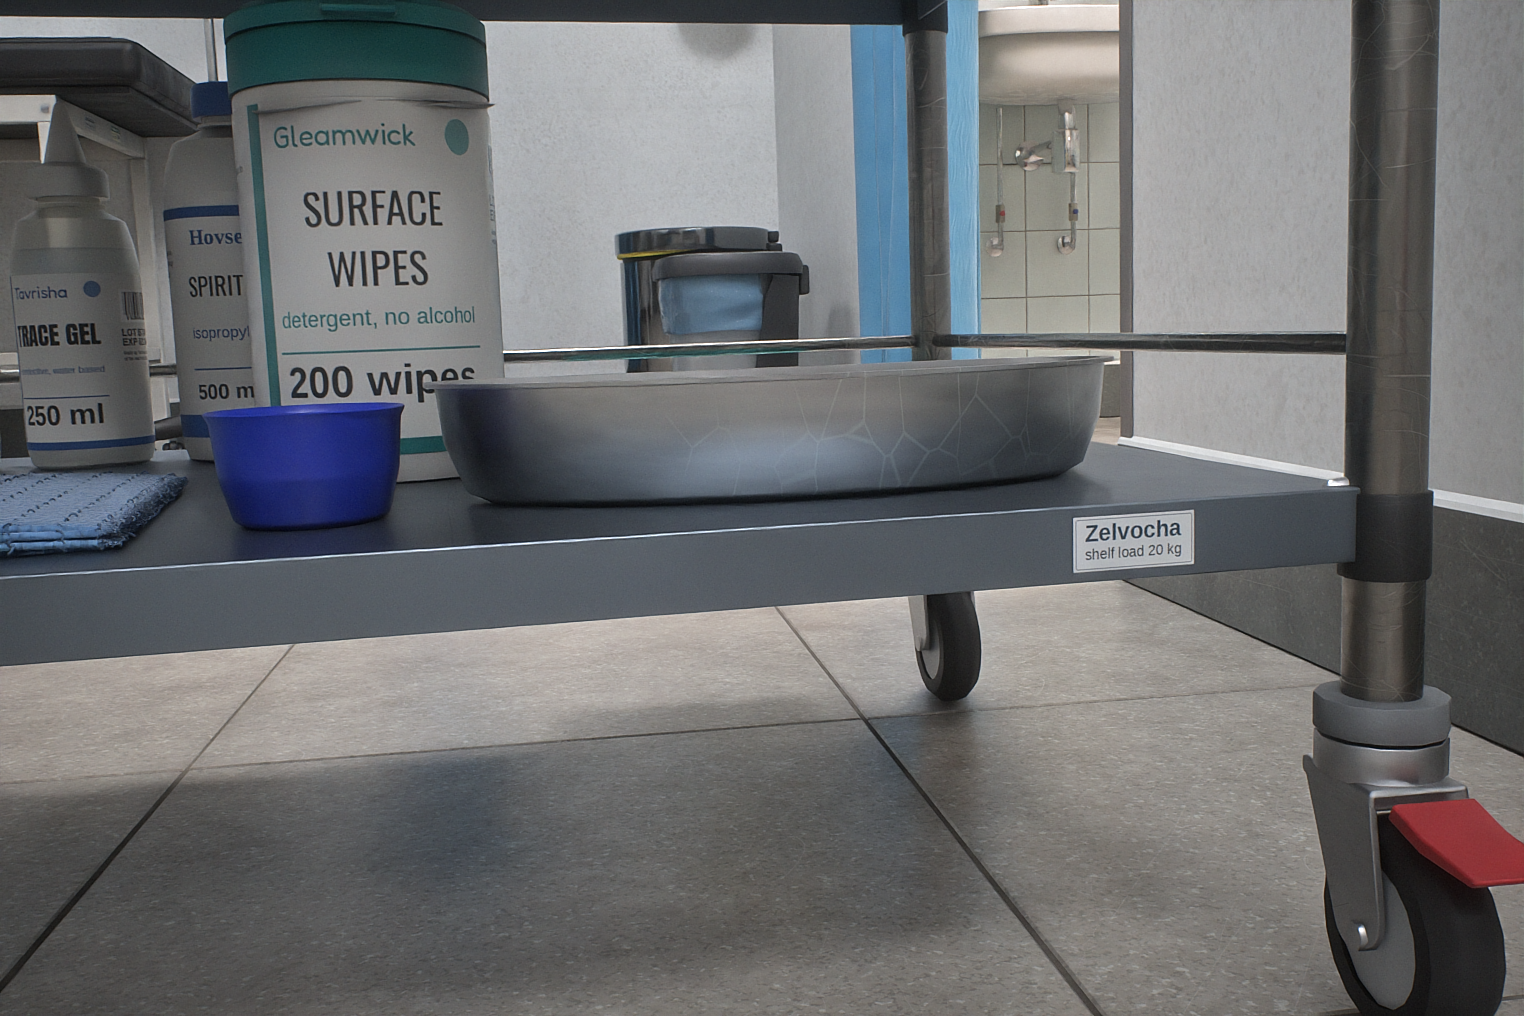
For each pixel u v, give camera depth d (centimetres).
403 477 56.1
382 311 55.0
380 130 54.2
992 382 46.4
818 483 45.6
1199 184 108.3
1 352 293.2
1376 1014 45.1
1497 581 74.8
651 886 60.6
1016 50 277.7
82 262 67.5
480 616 39.2
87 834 69.7
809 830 66.6
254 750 83.0
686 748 80.4
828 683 93.8
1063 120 294.2
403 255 55.0
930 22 84.1
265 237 55.4
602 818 69.3
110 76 235.9
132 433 69.8
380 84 54.1
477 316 57.7
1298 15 92.8
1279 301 97.2
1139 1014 48.0
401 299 55.2
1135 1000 49.0
